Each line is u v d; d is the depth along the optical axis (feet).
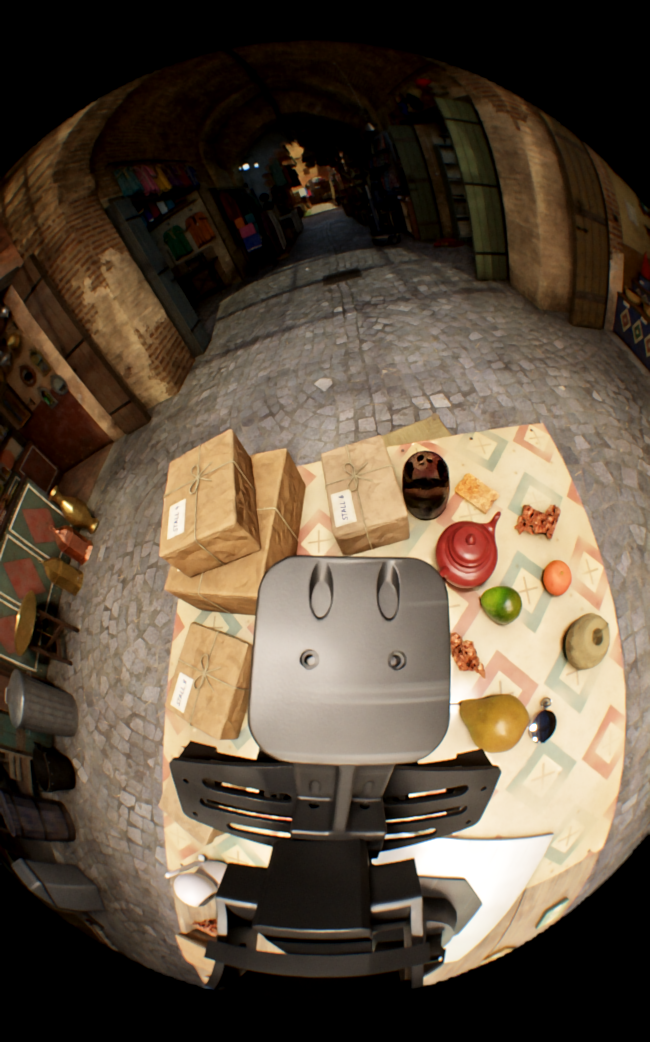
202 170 10.898
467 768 0.289
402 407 5.740
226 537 1.347
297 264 14.700
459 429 5.021
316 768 0.214
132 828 3.039
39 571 6.164
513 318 6.236
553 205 2.982
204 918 0.672
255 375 8.244
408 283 8.872
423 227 11.212
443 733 0.177
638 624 2.272
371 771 0.211
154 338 8.406
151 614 5.304
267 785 0.308
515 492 1.540
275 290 12.579
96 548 7.080
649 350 3.292
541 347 5.372
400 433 3.514
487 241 6.440
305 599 0.229
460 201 9.196
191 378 9.951
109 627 5.525
